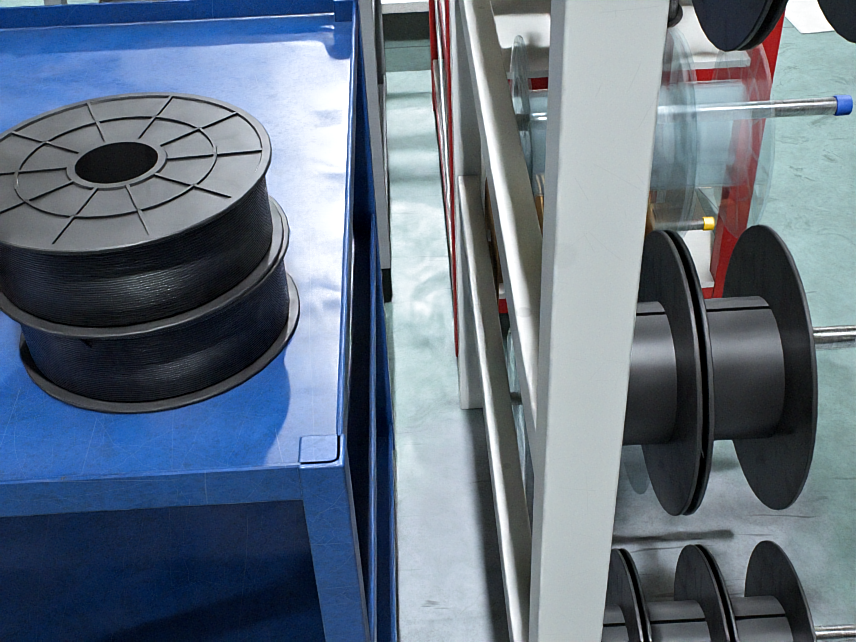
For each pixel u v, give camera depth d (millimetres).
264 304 722
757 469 771
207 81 1081
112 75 1099
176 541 976
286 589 930
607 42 413
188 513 1002
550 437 546
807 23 3038
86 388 702
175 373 695
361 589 710
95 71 1108
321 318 774
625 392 529
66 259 627
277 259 717
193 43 1154
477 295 1331
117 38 1171
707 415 659
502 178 878
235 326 703
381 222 1912
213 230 653
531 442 677
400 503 1689
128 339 670
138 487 630
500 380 1207
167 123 734
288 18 1198
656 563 1581
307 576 940
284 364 735
